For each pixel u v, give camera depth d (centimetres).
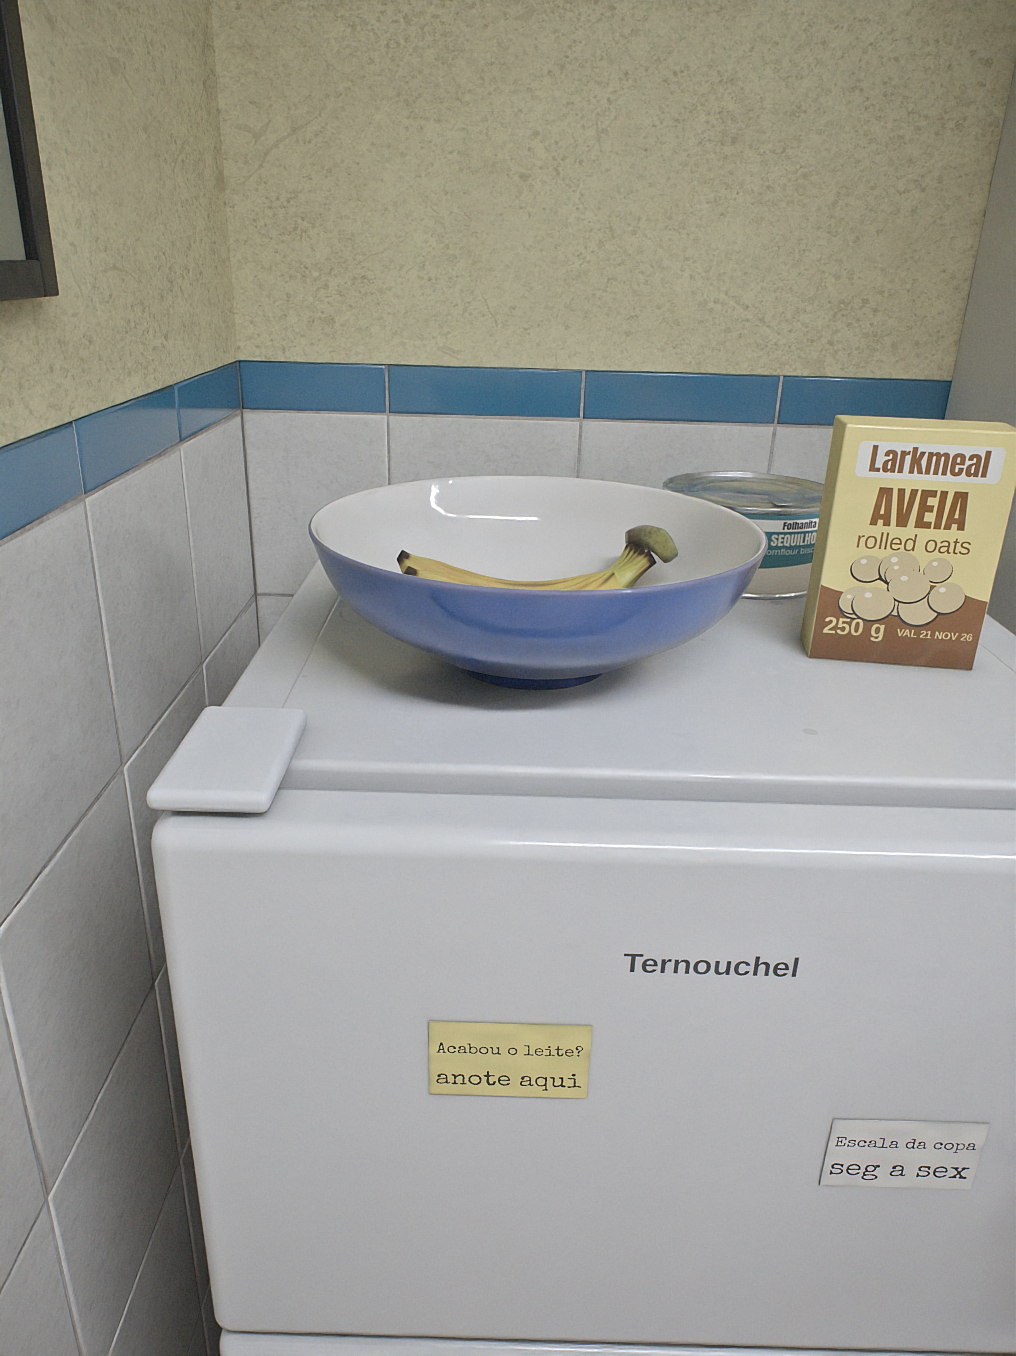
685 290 95.8
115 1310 73.2
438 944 49.1
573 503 75.5
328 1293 59.5
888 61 88.0
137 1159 76.9
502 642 52.1
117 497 69.4
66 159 59.9
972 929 48.3
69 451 61.5
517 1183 55.6
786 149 90.9
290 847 47.0
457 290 96.0
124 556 70.9
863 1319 59.8
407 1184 55.7
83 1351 67.7
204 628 90.3
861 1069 51.9
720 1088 52.6
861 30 87.1
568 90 89.2
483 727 56.8
